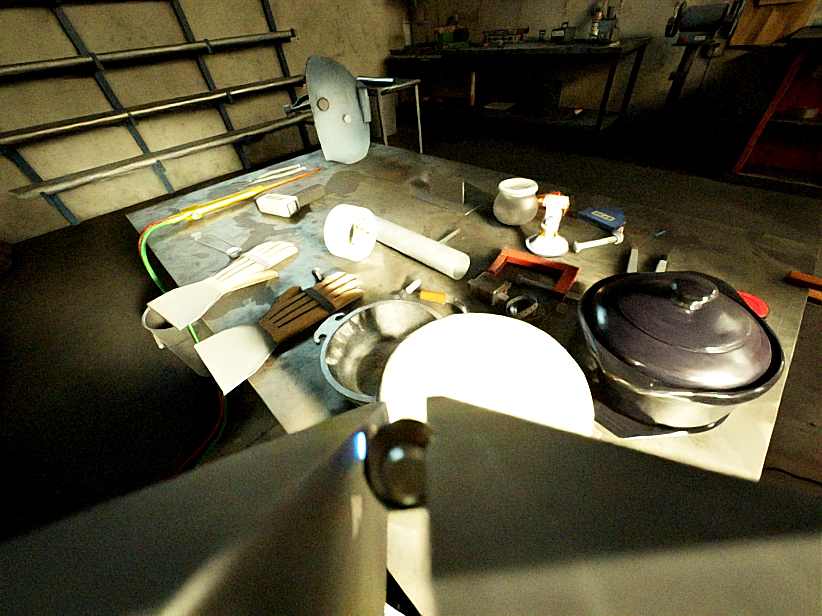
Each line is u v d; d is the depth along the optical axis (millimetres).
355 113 1086
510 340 257
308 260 727
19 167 2805
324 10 3878
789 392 1309
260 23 3515
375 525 66
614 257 641
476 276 633
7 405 1598
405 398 226
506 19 3816
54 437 1443
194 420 1446
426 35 4349
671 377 316
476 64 4346
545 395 219
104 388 1625
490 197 884
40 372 1744
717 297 353
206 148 3424
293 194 925
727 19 2436
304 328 556
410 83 2386
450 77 4711
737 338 317
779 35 2522
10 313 2169
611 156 3297
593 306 391
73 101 2853
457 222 797
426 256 637
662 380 321
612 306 372
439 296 569
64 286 2360
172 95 3279
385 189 985
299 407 451
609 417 379
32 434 1464
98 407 1543
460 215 822
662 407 336
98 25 2767
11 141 2520
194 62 3285
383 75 4760
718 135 3089
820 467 1104
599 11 3176
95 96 2928
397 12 4498
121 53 2729
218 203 950
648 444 375
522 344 252
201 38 3244
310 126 4354
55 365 1773
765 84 2729
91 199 3201
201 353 521
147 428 1437
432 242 643
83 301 2199
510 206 718
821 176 2446
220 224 902
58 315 2107
